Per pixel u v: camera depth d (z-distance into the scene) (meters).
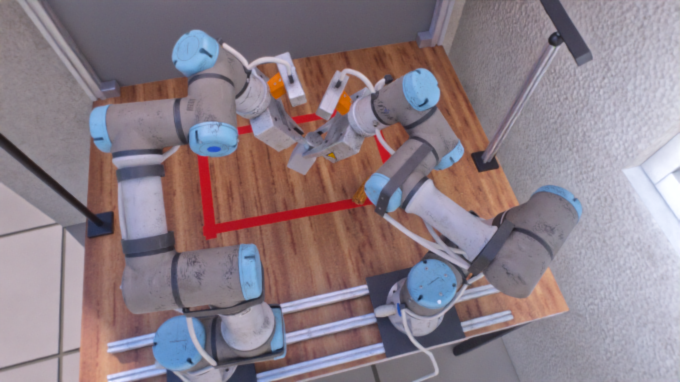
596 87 0.978
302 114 1.234
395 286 0.949
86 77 1.158
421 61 1.347
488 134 1.513
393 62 1.342
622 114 0.923
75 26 1.063
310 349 0.927
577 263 1.190
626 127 0.920
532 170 1.302
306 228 1.064
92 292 0.973
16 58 1.179
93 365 0.899
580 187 1.108
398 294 0.888
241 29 1.193
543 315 0.974
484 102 1.489
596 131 1.009
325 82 1.295
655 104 0.838
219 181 1.121
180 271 0.539
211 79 0.558
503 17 1.265
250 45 1.250
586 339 1.226
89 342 0.921
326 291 0.989
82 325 0.938
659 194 0.936
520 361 1.666
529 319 0.969
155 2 1.060
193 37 0.560
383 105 0.674
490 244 0.582
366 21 1.274
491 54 1.375
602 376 1.190
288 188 1.117
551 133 1.174
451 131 0.681
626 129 0.922
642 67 0.847
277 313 0.754
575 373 1.317
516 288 0.569
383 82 0.690
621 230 1.002
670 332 0.926
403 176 0.626
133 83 1.267
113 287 0.980
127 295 0.530
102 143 0.538
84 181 1.733
